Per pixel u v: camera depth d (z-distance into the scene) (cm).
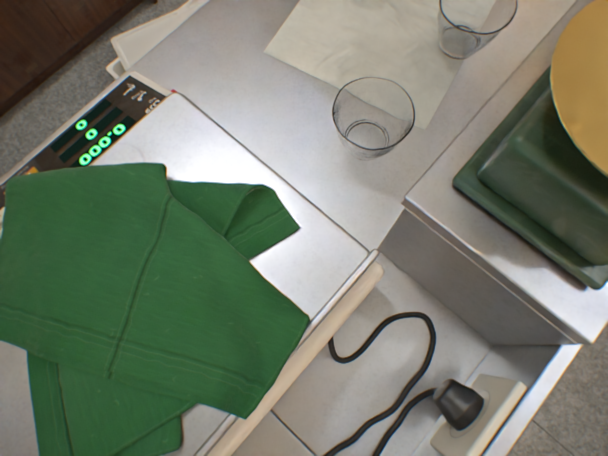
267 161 51.9
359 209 49.8
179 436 30.9
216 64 56.1
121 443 30.1
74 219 35.4
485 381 37.4
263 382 30.1
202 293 33.1
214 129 38.9
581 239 27.4
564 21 36.6
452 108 53.5
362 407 43.6
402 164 51.4
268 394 35.0
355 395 43.9
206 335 32.8
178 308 32.9
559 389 124.9
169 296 32.9
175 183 36.0
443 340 45.3
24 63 143.8
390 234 41.2
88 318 32.5
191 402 31.5
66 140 46.6
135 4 168.1
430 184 32.4
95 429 30.1
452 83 54.6
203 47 57.0
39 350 32.0
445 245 33.7
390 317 45.6
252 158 38.0
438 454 37.0
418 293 46.8
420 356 44.9
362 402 43.7
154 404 31.1
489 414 32.3
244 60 56.2
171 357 32.0
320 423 43.2
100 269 33.3
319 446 42.6
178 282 33.0
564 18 36.7
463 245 31.3
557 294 29.8
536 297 29.8
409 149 52.0
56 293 33.0
